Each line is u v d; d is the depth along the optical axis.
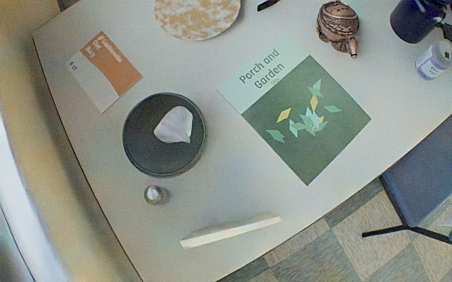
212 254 0.629
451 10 0.748
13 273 0.327
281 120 0.678
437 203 0.910
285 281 1.312
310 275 1.316
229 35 0.722
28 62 0.713
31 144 0.540
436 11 0.582
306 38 0.722
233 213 0.645
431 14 0.587
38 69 0.772
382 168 0.664
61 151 0.679
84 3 0.745
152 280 0.616
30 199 0.350
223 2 0.732
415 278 1.300
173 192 0.653
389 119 0.686
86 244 0.548
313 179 0.654
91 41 0.714
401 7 0.657
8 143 0.362
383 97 0.696
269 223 0.438
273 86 0.693
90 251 0.546
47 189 0.517
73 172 0.687
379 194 1.386
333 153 0.665
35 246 0.336
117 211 0.644
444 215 1.361
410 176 0.929
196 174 0.661
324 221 1.364
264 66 0.702
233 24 0.728
